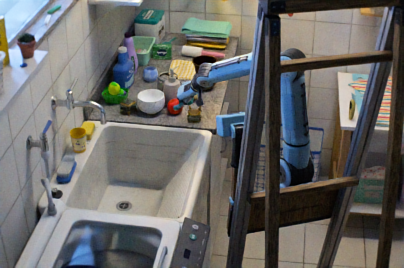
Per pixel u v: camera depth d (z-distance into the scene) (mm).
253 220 2501
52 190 2407
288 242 3539
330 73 3693
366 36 3544
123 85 3097
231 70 2494
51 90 2459
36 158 2360
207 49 3508
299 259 3425
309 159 2538
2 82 1647
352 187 2439
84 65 2840
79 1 2683
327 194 2519
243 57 2464
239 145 2276
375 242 3533
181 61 3351
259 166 3693
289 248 3498
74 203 2515
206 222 3056
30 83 2242
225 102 3851
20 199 2232
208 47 3515
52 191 2408
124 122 2882
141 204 2877
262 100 2024
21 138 2203
